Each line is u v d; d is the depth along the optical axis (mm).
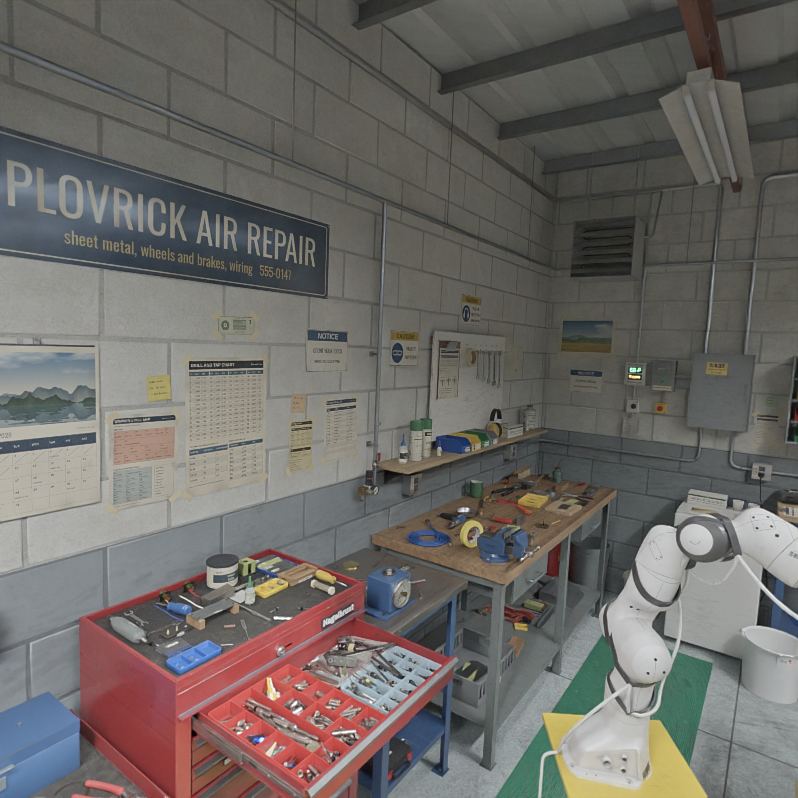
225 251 1799
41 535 1422
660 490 3894
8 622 1378
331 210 2195
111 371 1532
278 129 1938
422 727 2272
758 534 1172
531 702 2803
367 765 2011
